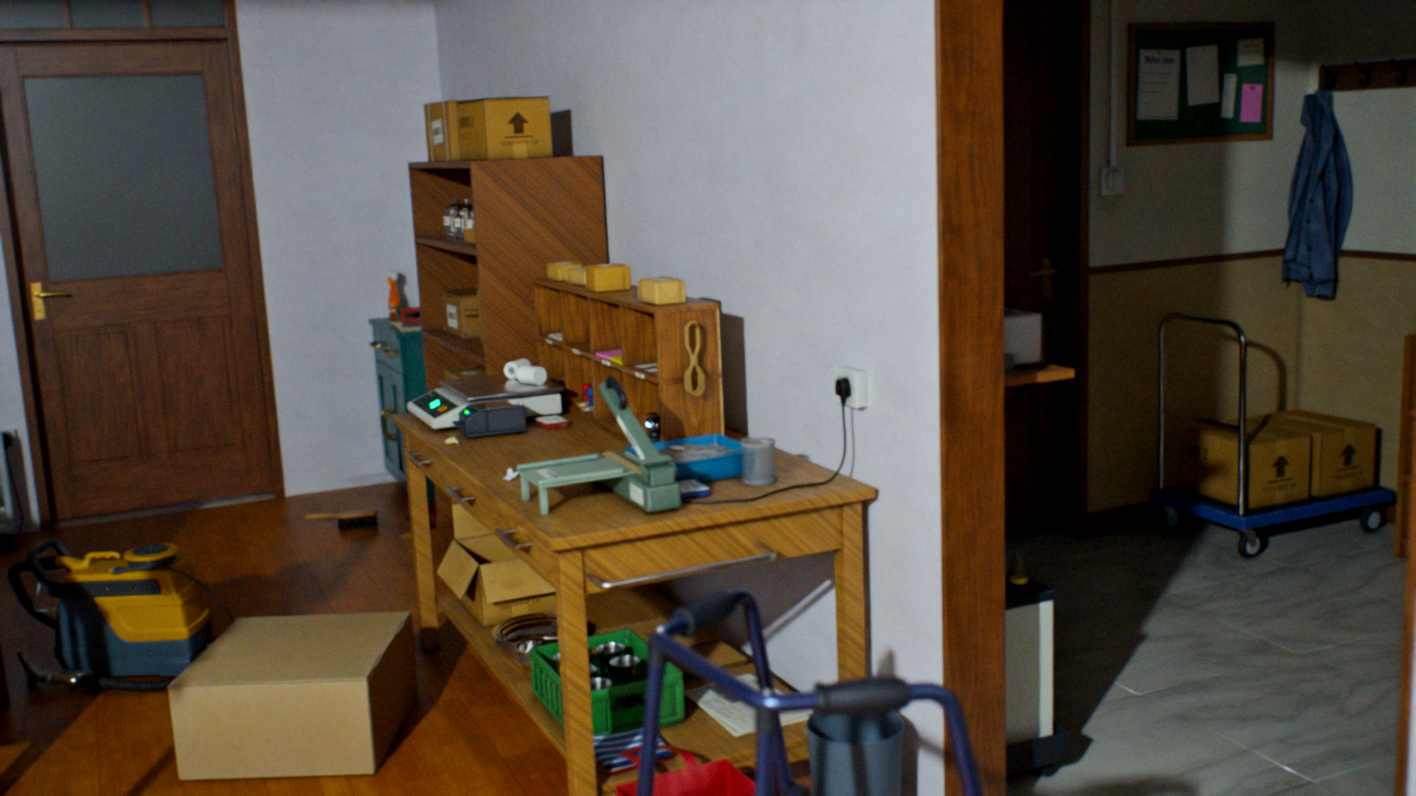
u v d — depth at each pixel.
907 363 3.009
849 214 3.163
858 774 2.987
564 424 3.987
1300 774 3.321
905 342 3.006
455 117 4.876
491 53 5.645
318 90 6.263
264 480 6.528
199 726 3.523
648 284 3.573
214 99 6.188
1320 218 5.278
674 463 3.225
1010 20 4.955
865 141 3.062
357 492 6.491
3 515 5.830
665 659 2.241
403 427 4.146
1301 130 5.443
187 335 6.295
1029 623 3.278
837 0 3.102
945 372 2.876
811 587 3.555
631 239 4.441
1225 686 3.851
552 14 4.895
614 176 4.516
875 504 3.206
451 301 5.123
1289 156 5.438
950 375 2.882
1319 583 4.656
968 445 2.928
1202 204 5.294
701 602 2.333
